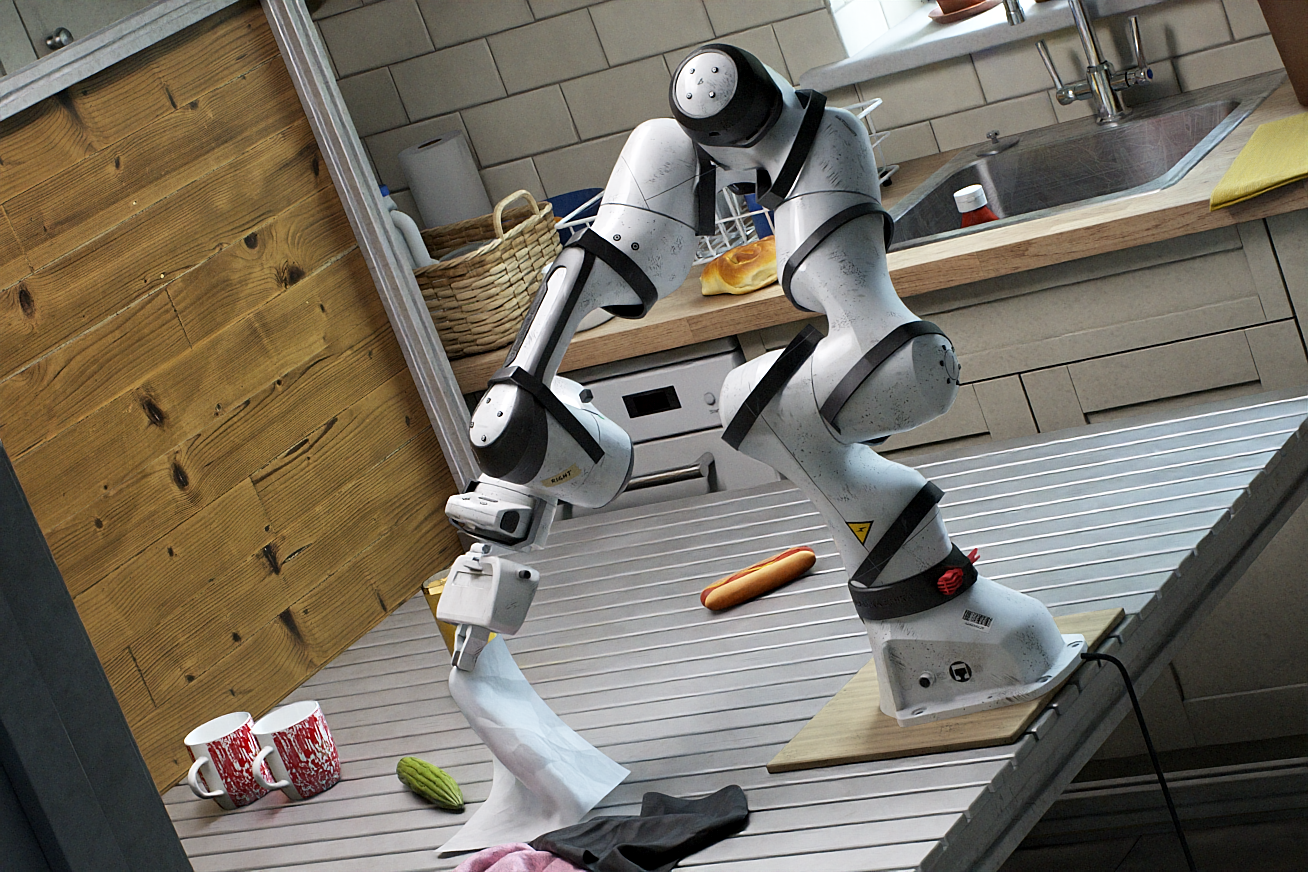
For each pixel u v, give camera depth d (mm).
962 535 3992
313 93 4533
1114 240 4301
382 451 4598
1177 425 4090
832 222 3396
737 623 3988
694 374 4720
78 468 4126
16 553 1430
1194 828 4765
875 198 3438
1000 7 5010
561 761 3575
